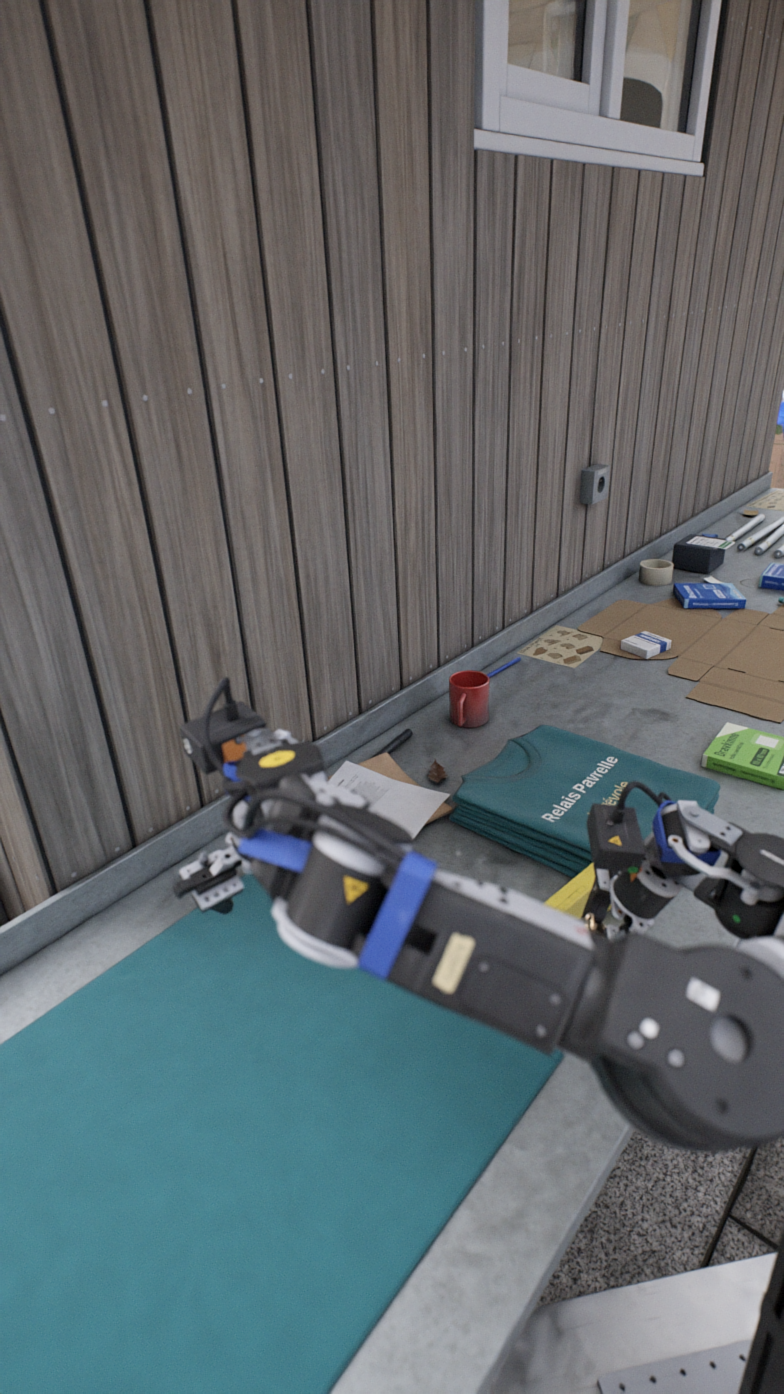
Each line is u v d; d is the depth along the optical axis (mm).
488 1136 805
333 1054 897
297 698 1352
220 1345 663
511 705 1619
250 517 1168
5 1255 733
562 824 1161
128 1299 695
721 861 1165
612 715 1563
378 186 1196
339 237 1158
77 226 877
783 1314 635
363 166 1158
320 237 1132
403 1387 636
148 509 1037
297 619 1301
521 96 1422
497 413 1581
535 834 1163
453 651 1693
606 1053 408
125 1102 859
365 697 1499
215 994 982
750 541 2442
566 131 1517
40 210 845
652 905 837
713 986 420
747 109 2067
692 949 430
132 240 927
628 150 1701
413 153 1226
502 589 1781
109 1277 711
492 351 1513
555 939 429
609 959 438
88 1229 747
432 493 1488
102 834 1117
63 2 815
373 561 1410
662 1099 404
